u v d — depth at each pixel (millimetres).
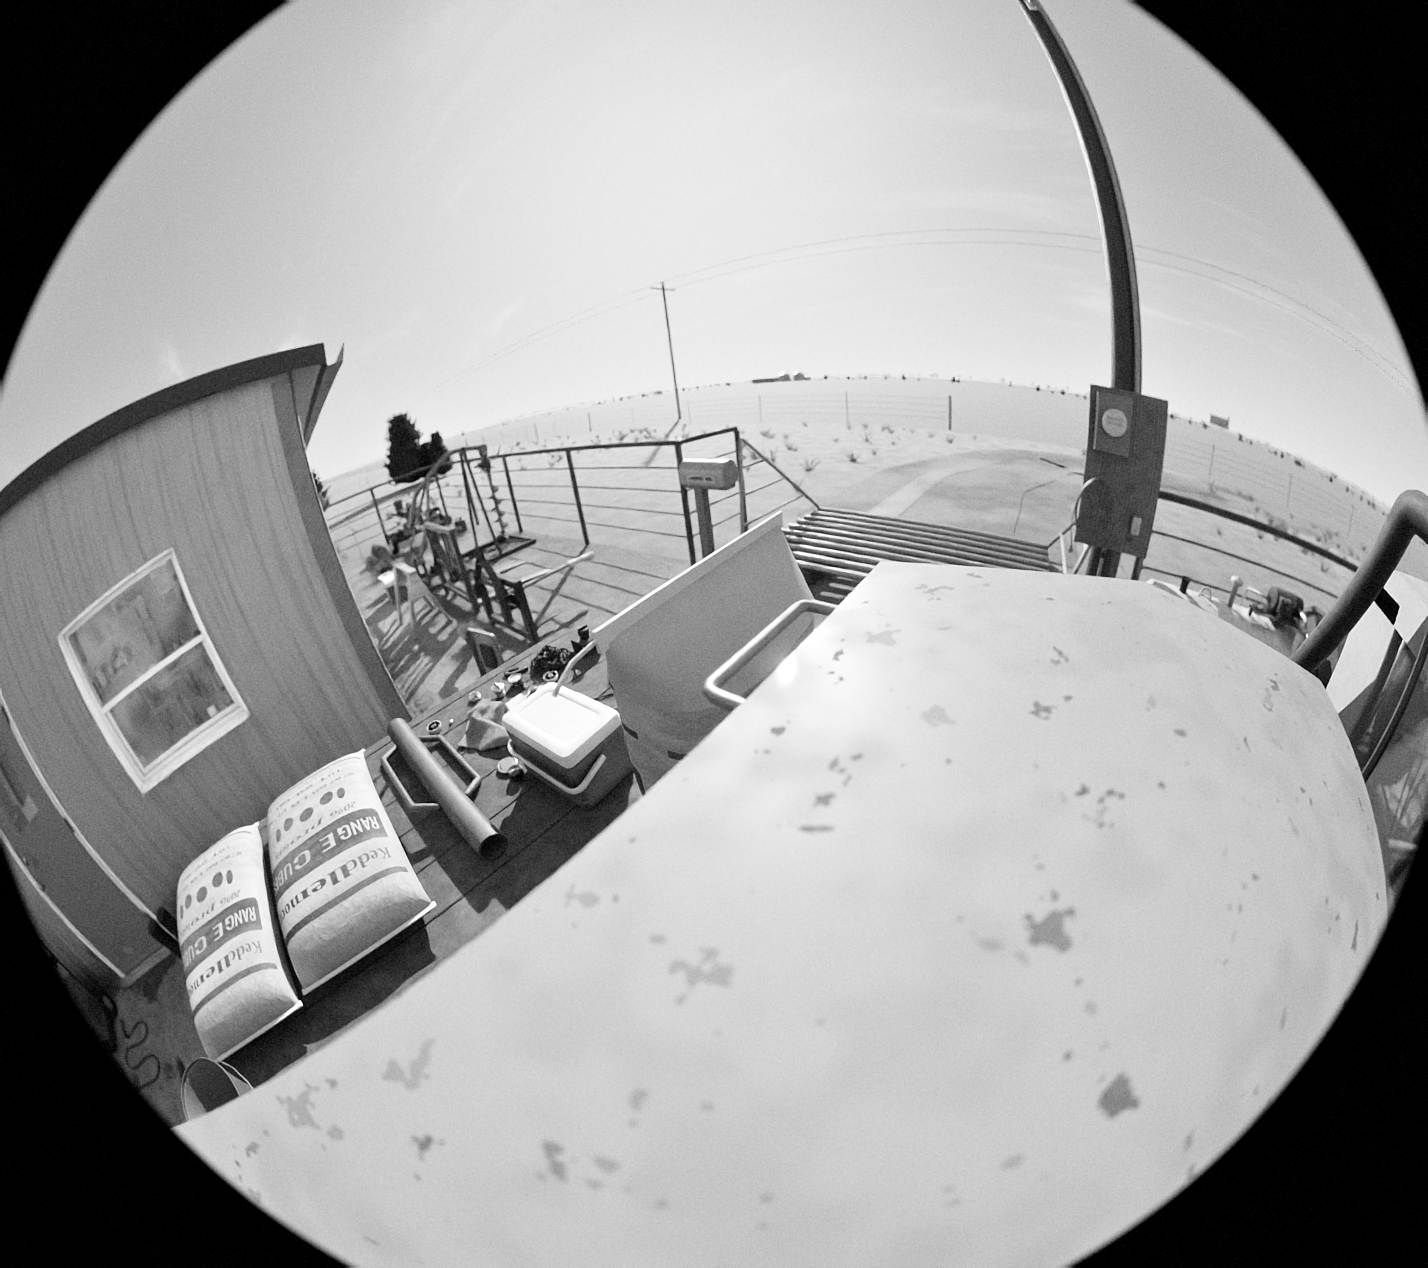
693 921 190
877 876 189
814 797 249
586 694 1529
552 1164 74
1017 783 209
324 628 1963
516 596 3630
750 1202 59
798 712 327
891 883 183
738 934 179
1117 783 177
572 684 1589
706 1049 127
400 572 4533
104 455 610
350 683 2139
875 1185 56
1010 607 381
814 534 4951
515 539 6985
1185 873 109
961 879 171
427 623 4556
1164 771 165
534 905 210
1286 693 175
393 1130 70
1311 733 129
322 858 734
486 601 4202
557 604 4550
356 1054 105
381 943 646
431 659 3808
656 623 565
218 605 1407
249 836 791
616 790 1139
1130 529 1888
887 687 327
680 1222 51
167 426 929
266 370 1283
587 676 1625
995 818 195
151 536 994
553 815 1071
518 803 1110
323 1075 83
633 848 241
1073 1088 59
